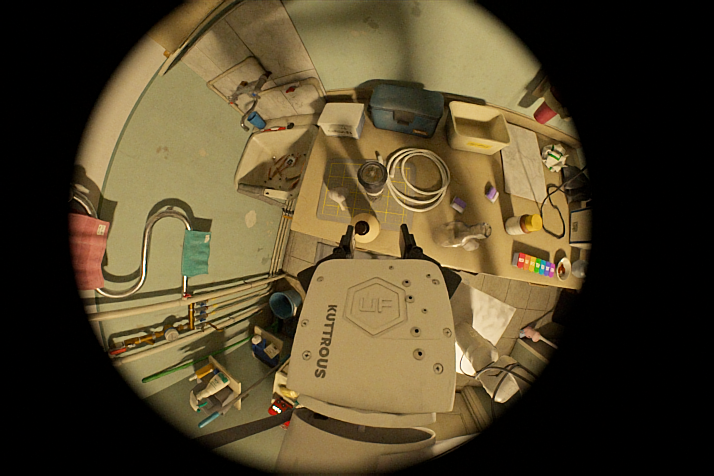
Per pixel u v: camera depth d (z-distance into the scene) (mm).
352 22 247
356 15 224
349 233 173
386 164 463
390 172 446
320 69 437
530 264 252
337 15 232
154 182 429
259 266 1202
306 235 1485
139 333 347
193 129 528
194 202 632
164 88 336
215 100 571
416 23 203
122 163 291
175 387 419
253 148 845
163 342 452
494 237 327
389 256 1217
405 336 63
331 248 1381
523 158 301
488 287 897
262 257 1223
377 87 389
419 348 56
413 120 374
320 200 516
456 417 510
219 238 814
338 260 124
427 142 432
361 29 263
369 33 270
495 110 284
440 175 407
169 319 509
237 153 811
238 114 728
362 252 1292
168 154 457
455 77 307
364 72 416
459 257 359
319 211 511
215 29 245
